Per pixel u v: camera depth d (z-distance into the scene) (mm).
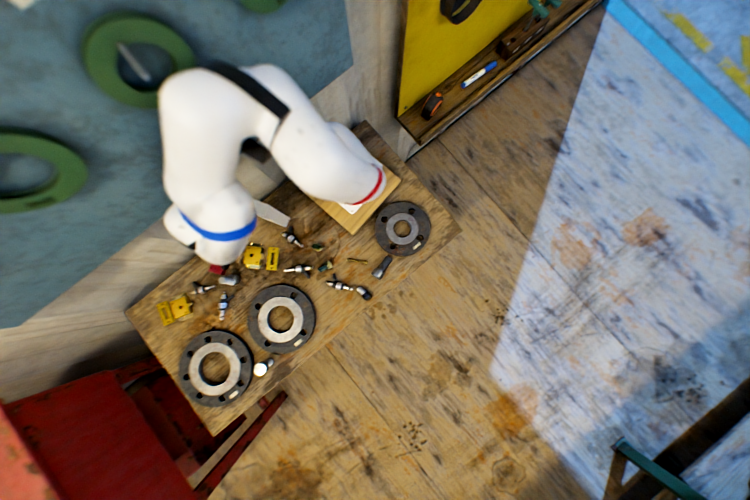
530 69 1583
